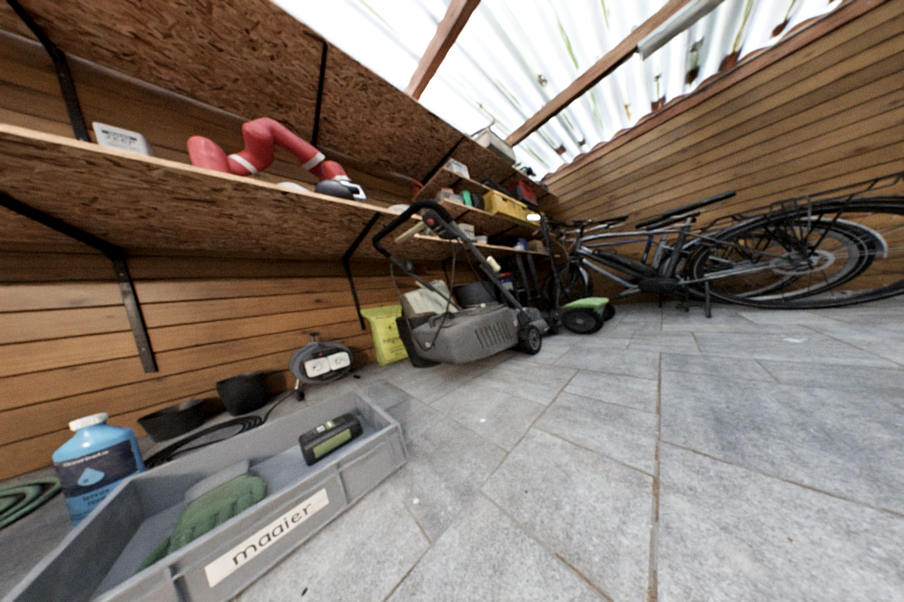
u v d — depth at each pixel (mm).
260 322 921
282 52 780
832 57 1190
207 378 793
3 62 629
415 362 990
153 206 531
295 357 891
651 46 1074
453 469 364
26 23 609
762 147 1406
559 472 327
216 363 815
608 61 1203
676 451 334
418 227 673
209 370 800
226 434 617
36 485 486
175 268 785
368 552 256
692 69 1393
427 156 1438
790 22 1210
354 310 1201
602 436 389
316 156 775
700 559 207
